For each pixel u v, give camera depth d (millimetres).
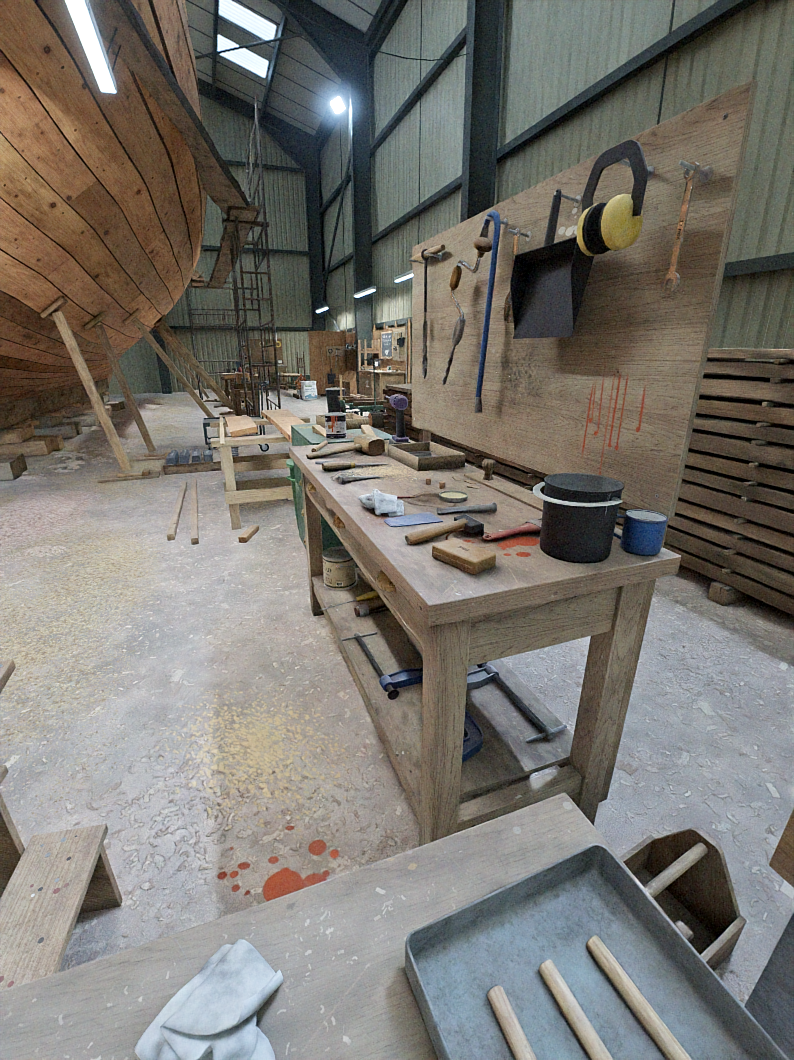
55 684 1921
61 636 2256
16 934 875
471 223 1611
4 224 3177
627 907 484
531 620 991
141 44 2647
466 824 1146
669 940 438
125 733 1677
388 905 495
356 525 1215
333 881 519
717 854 1024
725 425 2435
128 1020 401
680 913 1109
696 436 2595
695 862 1023
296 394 14294
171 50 3113
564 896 499
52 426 7552
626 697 1283
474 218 1590
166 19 2912
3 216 3119
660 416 1020
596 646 1146
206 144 4052
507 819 590
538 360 1379
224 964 420
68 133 2956
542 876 488
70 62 2553
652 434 1046
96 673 1995
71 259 4014
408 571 944
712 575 2616
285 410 5022
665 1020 398
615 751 1353
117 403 11434
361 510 1310
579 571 943
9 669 1965
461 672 953
